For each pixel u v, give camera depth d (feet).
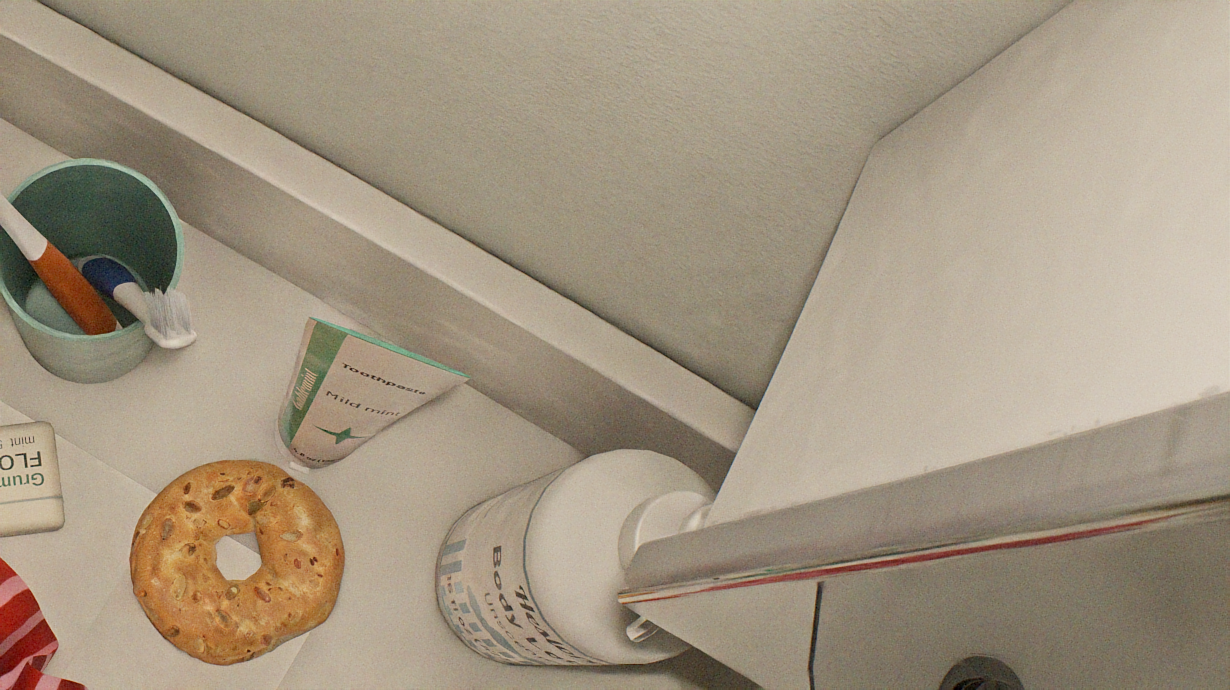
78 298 1.784
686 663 1.862
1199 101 0.576
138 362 1.945
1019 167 0.749
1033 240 0.687
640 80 1.175
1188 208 0.546
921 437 0.704
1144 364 0.525
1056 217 0.673
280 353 1.977
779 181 1.182
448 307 1.732
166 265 1.784
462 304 1.696
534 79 1.276
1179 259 0.535
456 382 1.432
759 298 1.389
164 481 1.933
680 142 1.224
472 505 1.921
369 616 1.884
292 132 1.700
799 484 0.835
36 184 1.697
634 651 1.403
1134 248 0.578
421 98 1.437
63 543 1.911
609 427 1.781
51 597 1.893
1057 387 0.589
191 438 1.948
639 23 1.103
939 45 0.907
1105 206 0.624
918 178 0.905
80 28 1.747
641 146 1.269
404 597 1.890
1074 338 0.595
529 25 1.201
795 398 0.923
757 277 1.354
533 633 1.535
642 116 1.223
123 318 1.978
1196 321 0.501
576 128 1.310
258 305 1.995
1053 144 0.717
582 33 1.164
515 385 1.845
